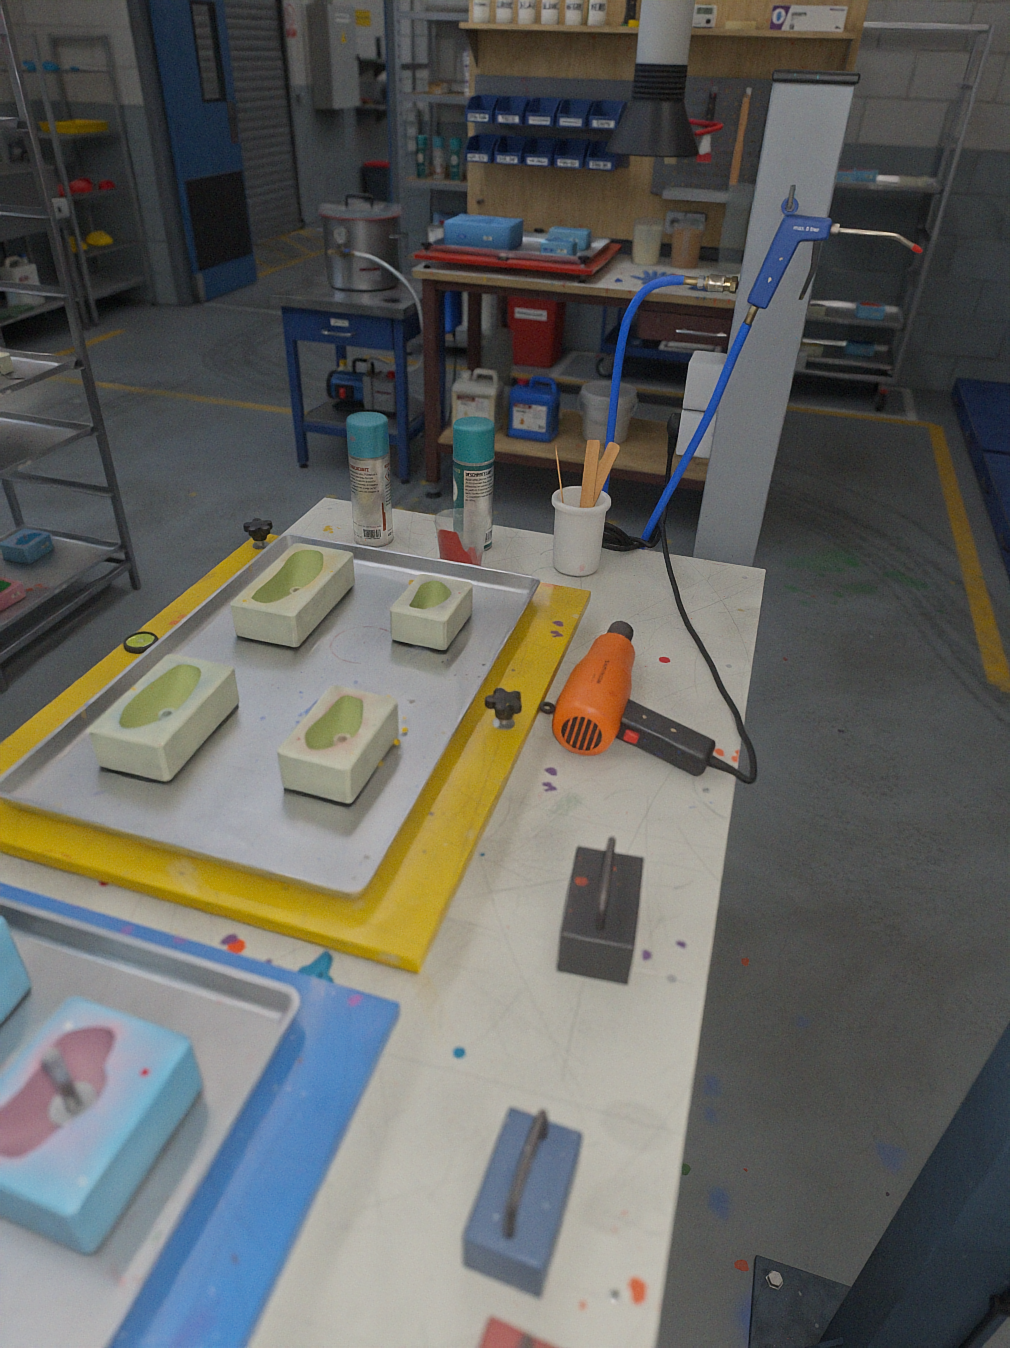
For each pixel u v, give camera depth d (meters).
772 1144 1.581
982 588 3.257
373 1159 0.664
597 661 1.072
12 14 5.502
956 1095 1.664
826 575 3.308
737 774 1.006
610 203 3.529
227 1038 0.686
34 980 0.723
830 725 2.571
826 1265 1.426
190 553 3.324
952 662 2.854
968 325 4.942
